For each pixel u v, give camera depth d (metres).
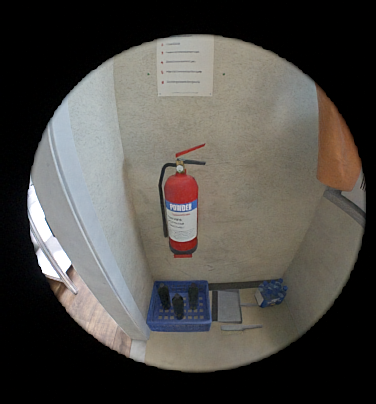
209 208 0.787
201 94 0.531
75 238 0.382
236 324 0.938
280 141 0.626
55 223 0.356
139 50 0.439
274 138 0.620
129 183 0.702
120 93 0.515
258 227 0.863
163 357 0.747
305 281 0.870
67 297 1.007
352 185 0.456
